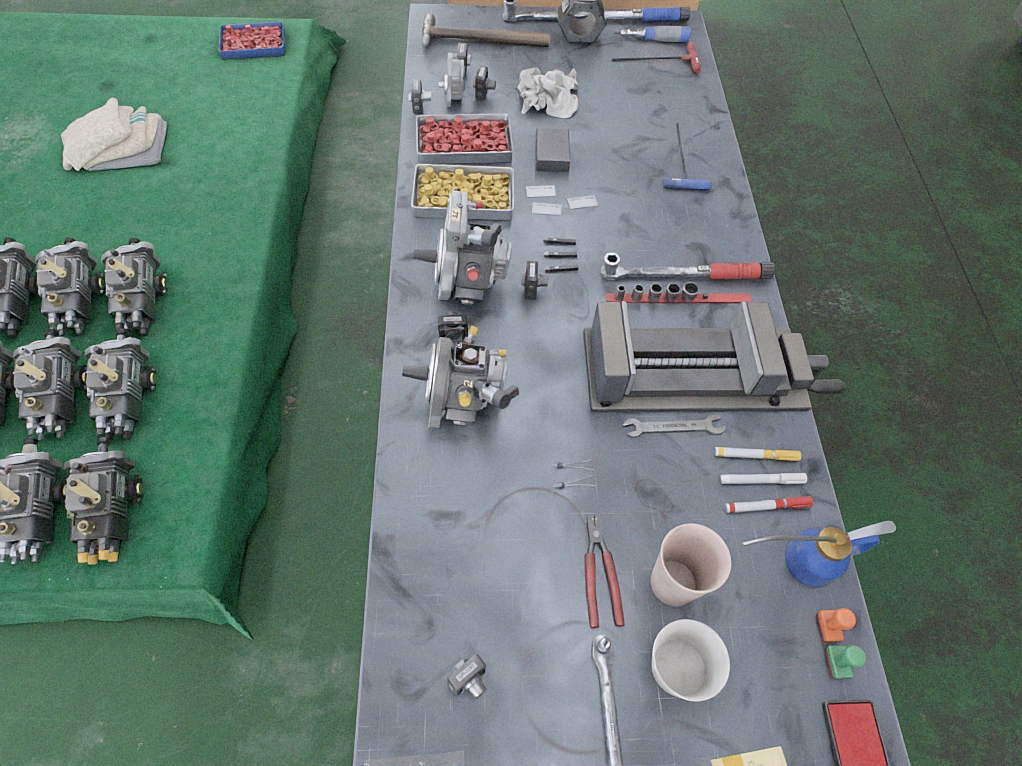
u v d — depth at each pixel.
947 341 2.011
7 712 1.430
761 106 2.503
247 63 2.265
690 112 1.625
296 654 1.510
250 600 1.563
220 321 1.757
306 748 1.421
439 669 0.993
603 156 1.538
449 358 1.090
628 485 1.147
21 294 1.699
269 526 1.650
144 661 1.490
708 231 1.439
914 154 2.409
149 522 1.490
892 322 2.037
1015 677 1.552
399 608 1.032
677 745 0.957
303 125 2.205
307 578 1.593
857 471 1.790
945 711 1.510
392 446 1.164
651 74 1.690
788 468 1.175
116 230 1.891
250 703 1.458
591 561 1.065
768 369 1.149
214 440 1.592
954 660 1.565
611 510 1.124
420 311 1.305
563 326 1.302
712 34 2.707
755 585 1.073
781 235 2.191
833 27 2.766
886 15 2.824
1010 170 2.390
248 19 2.382
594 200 1.467
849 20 2.802
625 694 0.987
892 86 2.594
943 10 2.860
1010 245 2.213
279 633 1.531
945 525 1.726
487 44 1.721
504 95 1.627
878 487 1.770
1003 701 1.525
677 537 1.006
